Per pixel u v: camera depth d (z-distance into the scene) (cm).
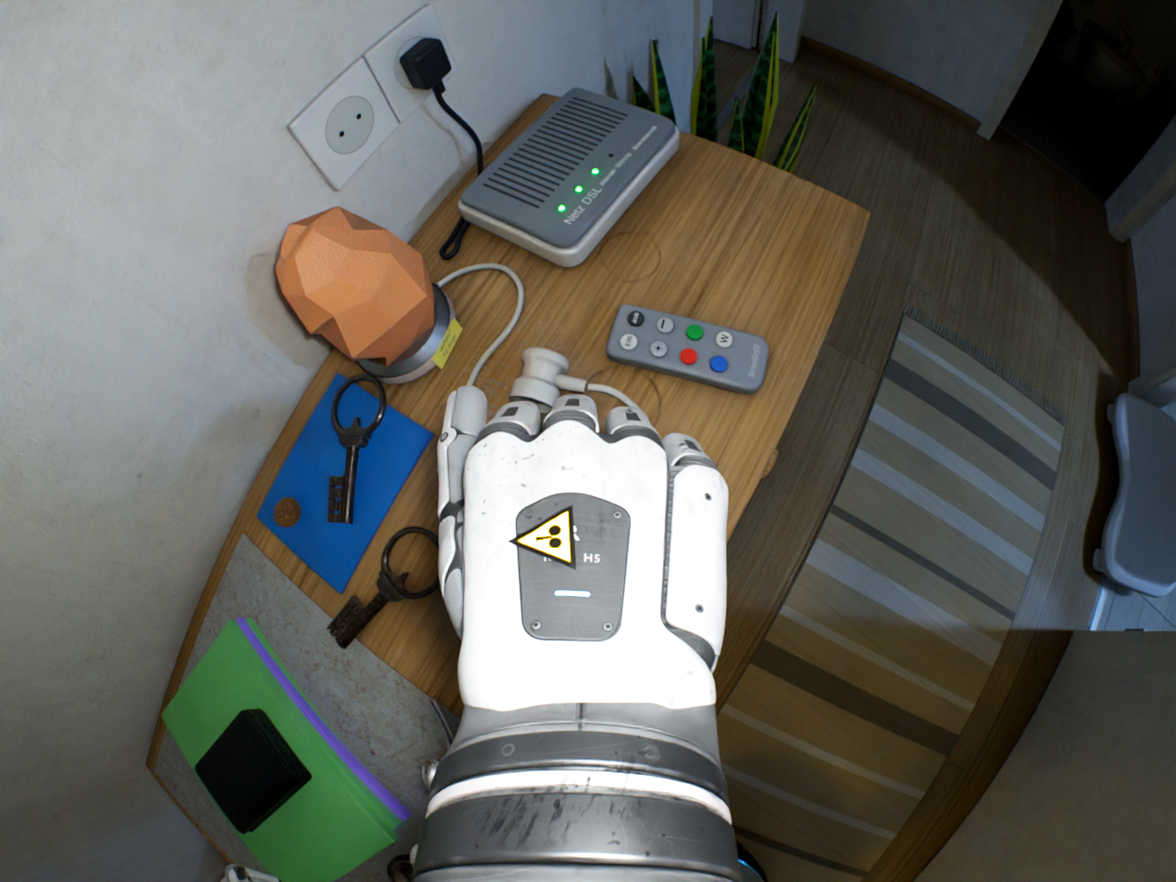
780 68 150.0
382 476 40.8
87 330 22.1
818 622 104.8
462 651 11.4
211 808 34.6
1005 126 133.9
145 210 22.4
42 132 12.3
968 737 90.0
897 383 115.8
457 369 42.7
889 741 94.0
